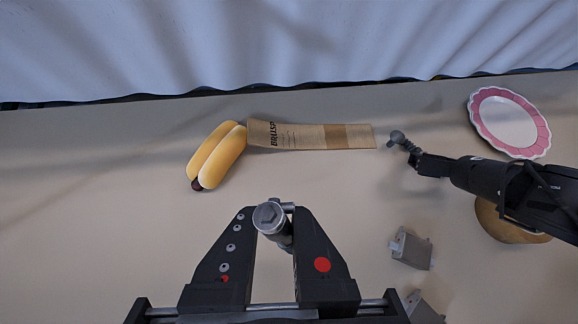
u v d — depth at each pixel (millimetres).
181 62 390
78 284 307
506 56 540
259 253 349
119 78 396
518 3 403
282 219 157
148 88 425
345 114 476
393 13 375
